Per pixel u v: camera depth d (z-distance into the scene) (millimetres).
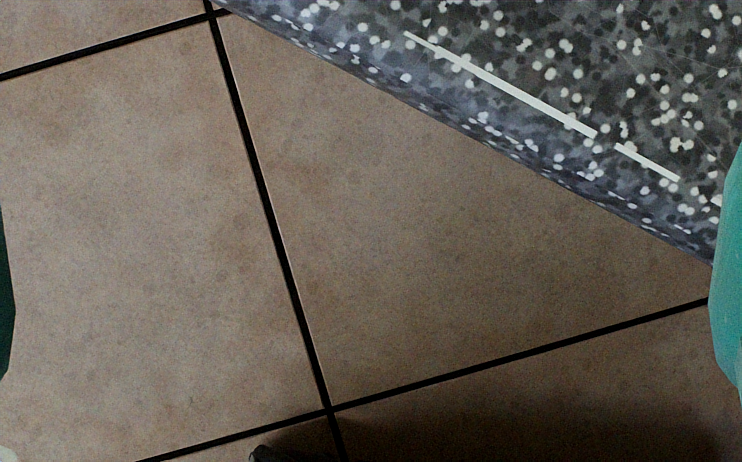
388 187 1200
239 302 1210
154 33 1163
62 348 1207
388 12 296
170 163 1183
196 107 1176
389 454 1246
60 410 1217
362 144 1191
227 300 1209
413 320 1224
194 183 1188
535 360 1238
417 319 1224
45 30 1155
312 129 1186
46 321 1201
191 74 1170
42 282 1195
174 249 1197
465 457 1251
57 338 1205
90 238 1190
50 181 1179
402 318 1223
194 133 1180
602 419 1253
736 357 108
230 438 1234
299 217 1199
